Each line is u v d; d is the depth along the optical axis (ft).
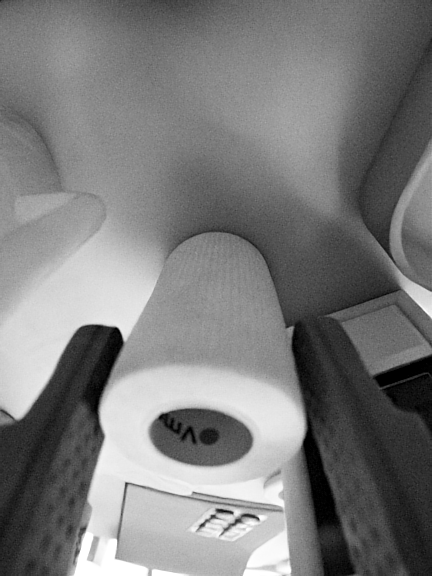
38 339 0.481
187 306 0.202
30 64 0.269
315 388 0.203
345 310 0.400
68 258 0.398
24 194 0.353
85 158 0.328
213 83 0.280
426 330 0.305
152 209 0.358
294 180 0.329
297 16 0.237
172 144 0.317
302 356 0.228
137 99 0.292
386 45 0.241
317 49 0.253
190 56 0.267
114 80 0.281
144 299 0.425
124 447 0.201
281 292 0.405
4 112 0.297
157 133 0.311
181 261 0.290
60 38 0.255
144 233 0.374
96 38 0.257
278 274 0.392
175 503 0.756
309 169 0.321
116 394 0.171
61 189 0.348
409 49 0.239
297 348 0.242
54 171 0.337
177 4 0.238
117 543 0.910
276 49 0.257
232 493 0.713
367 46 0.244
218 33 0.253
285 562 4.921
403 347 0.303
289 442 0.186
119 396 0.171
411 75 0.253
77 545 0.712
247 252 0.319
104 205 0.358
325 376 0.183
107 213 0.363
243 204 0.348
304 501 0.218
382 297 0.386
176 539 0.912
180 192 0.345
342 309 0.412
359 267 0.377
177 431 0.227
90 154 0.325
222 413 0.249
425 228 0.332
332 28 0.239
